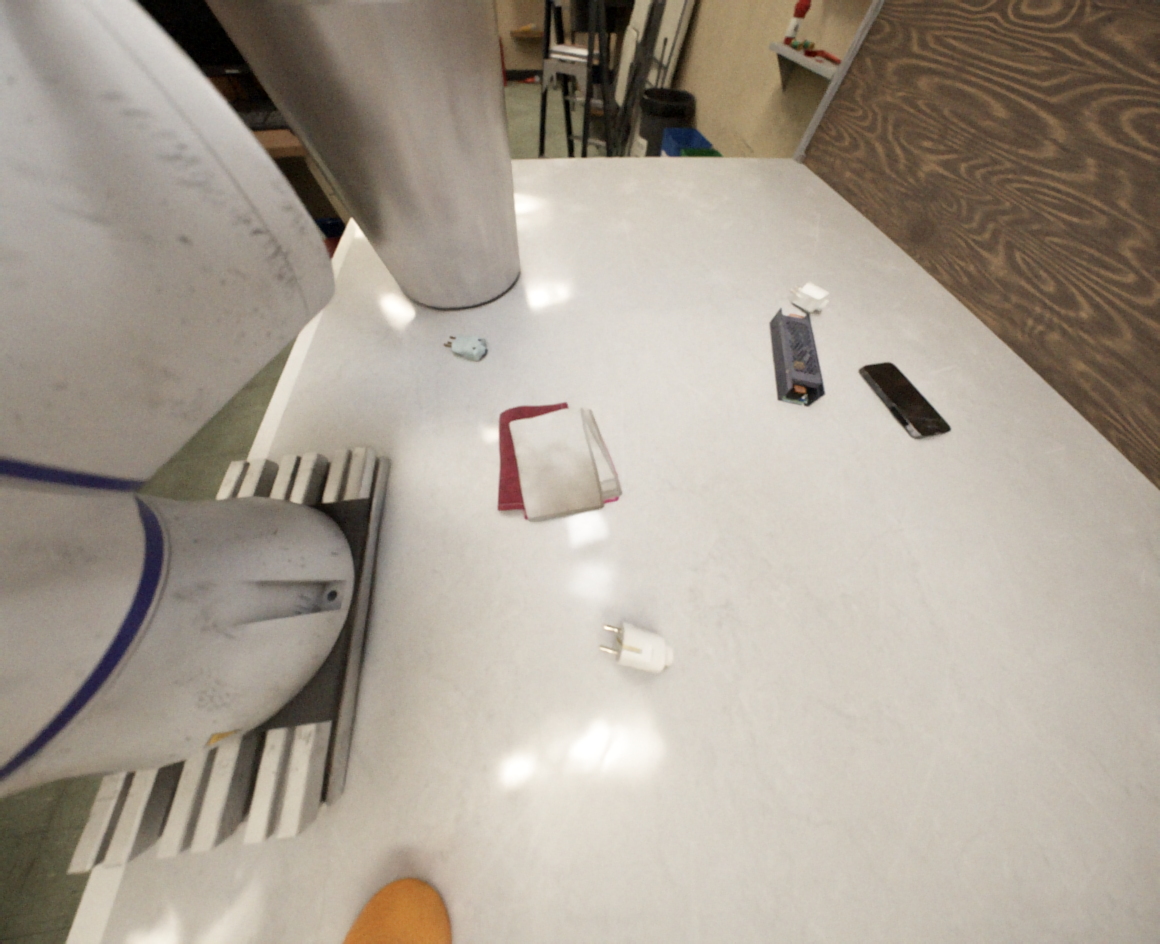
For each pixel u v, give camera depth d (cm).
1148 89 31.0
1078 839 20.0
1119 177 33.5
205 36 92.2
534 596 26.8
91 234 8.2
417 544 28.5
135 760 13.5
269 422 34.6
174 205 9.5
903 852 19.7
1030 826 20.3
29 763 9.9
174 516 14.7
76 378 8.7
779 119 123.1
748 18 129.7
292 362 39.0
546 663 24.5
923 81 49.7
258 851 18.9
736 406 37.2
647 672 24.4
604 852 19.5
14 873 67.1
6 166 6.9
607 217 57.9
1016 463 34.8
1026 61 38.8
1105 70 33.3
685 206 61.3
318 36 19.3
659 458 33.5
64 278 8.0
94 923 17.2
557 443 31.2
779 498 31.8
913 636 26.0
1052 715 23.4
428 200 29.7
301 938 17.2
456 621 25.7
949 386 40.3
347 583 21.7
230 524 17.2
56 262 7.8
